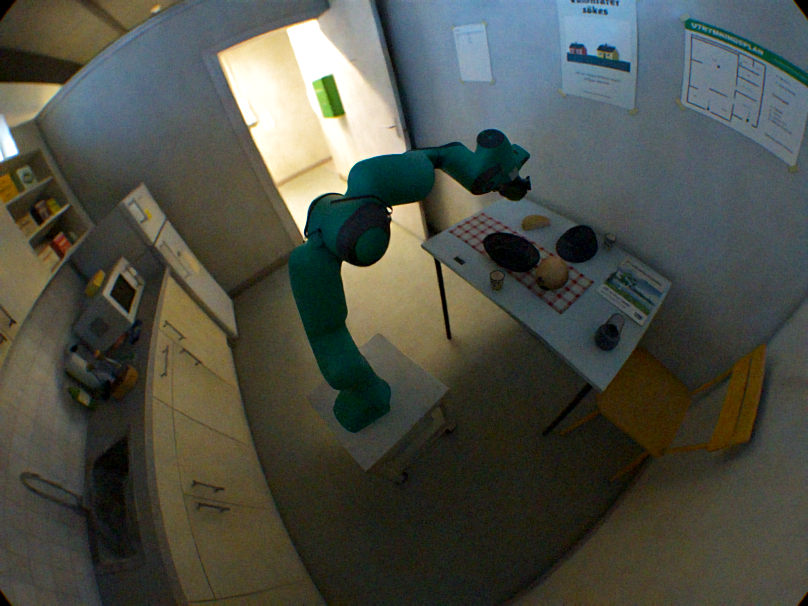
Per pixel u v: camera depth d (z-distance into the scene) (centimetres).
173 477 64.1
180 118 132.8
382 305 199.4
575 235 94.1
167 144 138.0
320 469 131.6
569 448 111.7
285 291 235.2
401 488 118.8
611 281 83.4
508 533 93.6
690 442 62.7
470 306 182.4
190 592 33.1
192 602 31.2
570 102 75.2
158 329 101.6
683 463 57.2
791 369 21.5
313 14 132.1
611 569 43.4
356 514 113.0
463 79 108.4
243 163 186.2
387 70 130.1
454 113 131.0
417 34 105.8
